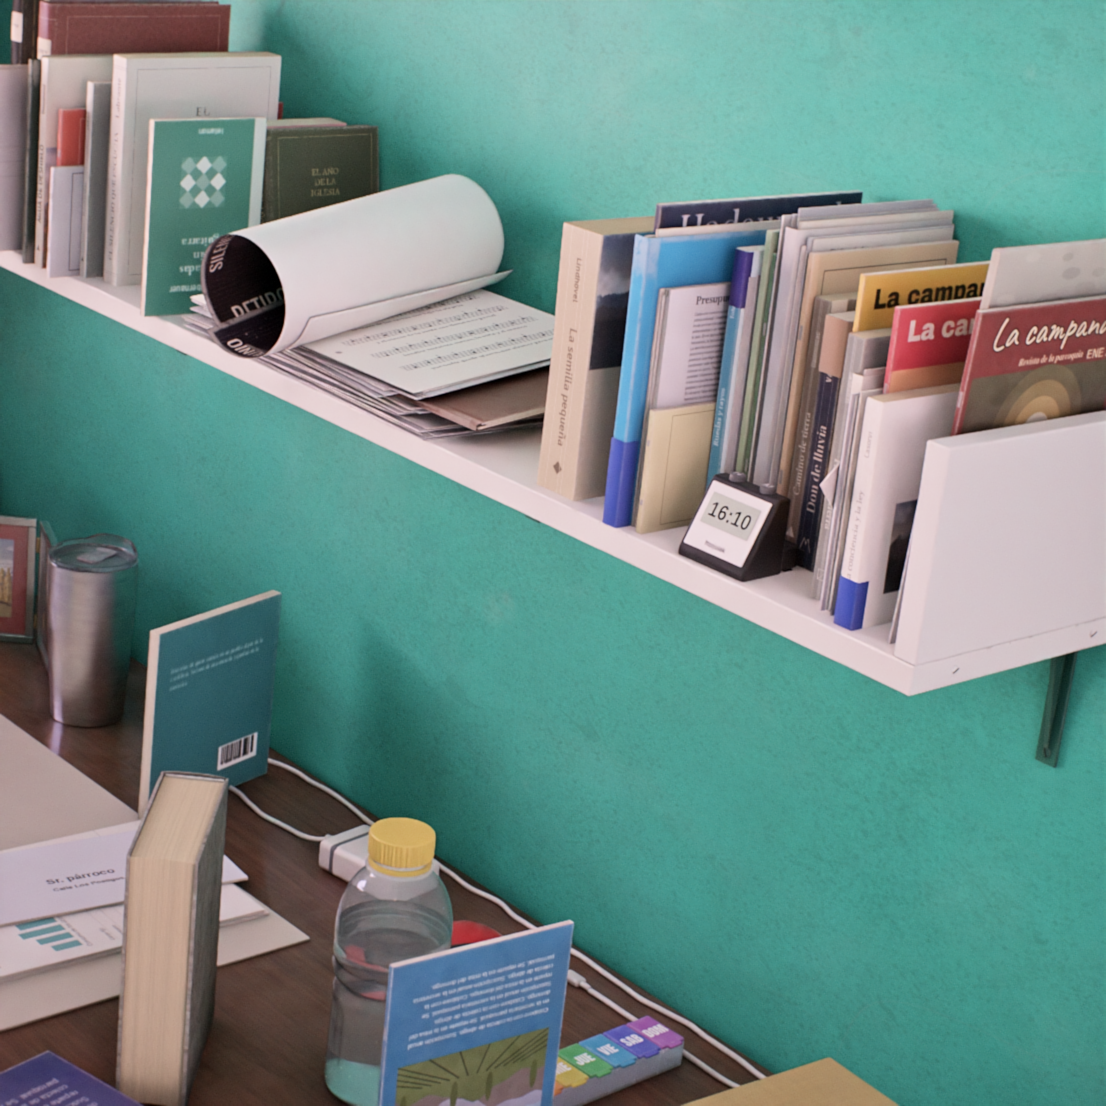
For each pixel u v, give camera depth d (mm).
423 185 2036
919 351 1541
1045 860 1753
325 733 2423
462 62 2117
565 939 1732
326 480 2360
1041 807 1749
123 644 2437
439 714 2276
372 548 2319
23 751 2376
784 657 1924
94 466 2690
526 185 2076
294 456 2395
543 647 2147
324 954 2068
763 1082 1785
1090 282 1555
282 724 2479
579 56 2003
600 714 2102
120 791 2322
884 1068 1904
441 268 1999
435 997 1677
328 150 2182
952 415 1558
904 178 1762
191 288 2127
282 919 2112
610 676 2085
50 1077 1786
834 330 1611
